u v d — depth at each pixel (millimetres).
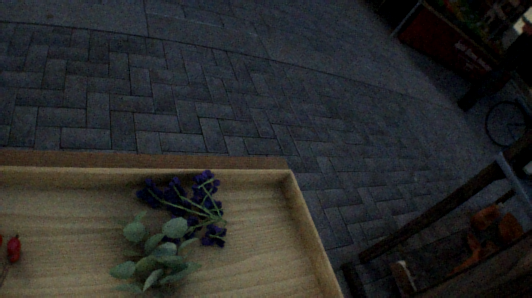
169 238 322
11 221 257
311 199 1663
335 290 361
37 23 1476
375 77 3149
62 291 247
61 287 249
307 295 369
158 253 293
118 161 367
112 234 306
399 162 2343
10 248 208
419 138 2807
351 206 1779
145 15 1967
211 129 1631
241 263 357
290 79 2289
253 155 1660
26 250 250
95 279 270
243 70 2082
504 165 981
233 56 2130
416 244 1427
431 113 3409
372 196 1935
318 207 1652
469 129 3933
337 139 2112
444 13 4298
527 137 921
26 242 254
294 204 431
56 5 1631
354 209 1776
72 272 263
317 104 2265
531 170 934
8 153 297
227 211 392
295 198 430
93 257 282
